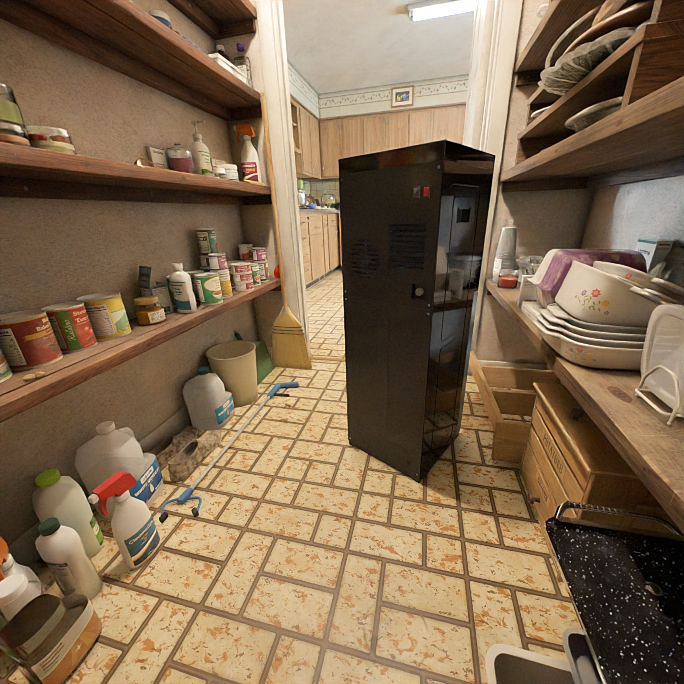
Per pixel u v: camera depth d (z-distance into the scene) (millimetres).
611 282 598
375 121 4445
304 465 1147
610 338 617
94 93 939
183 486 1076
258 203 1646
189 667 639
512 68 1220
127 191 1021
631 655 431
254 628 696
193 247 1380
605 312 621
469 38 3177
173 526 936
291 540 883
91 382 981
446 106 4205
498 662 476
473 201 858
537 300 1051
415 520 927
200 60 1050
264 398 1584
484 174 871
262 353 1808
